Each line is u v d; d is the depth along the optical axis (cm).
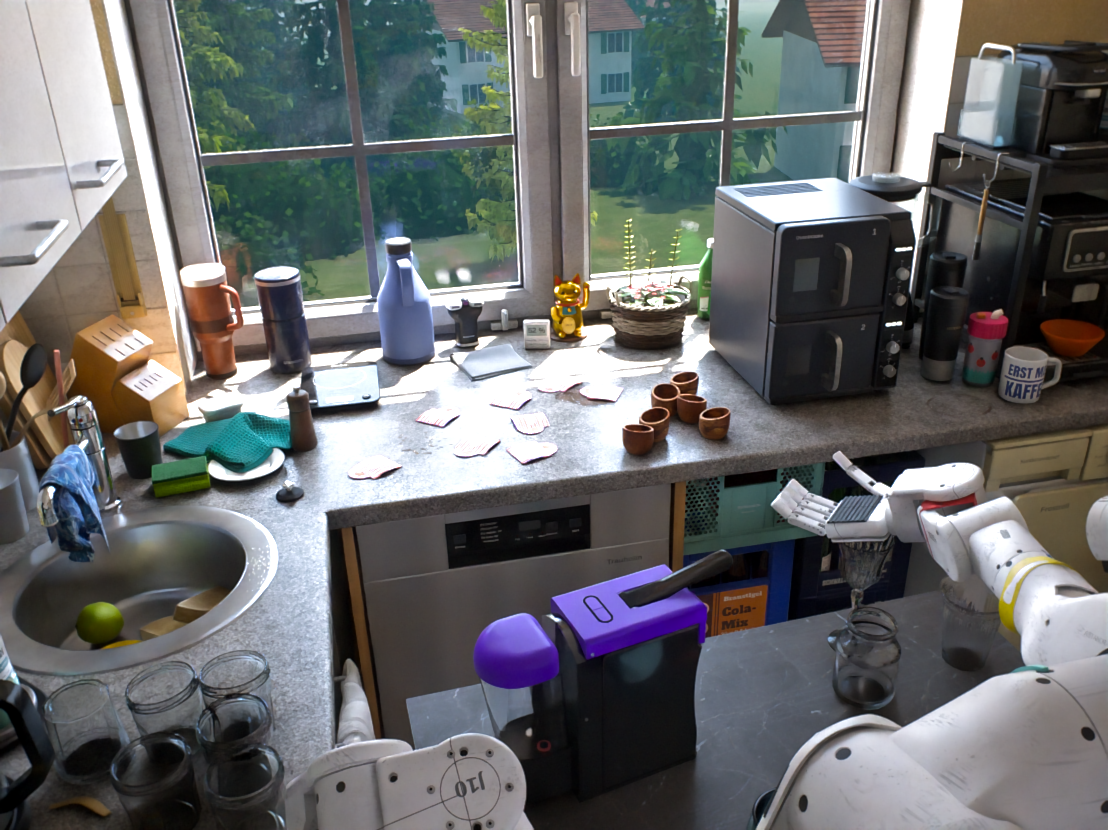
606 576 192.4
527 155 230.3
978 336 204.8
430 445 192.2
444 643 190.9
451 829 70.5
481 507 177.2
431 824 70.6
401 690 193.5
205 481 178.4
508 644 113.1
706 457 184.8
